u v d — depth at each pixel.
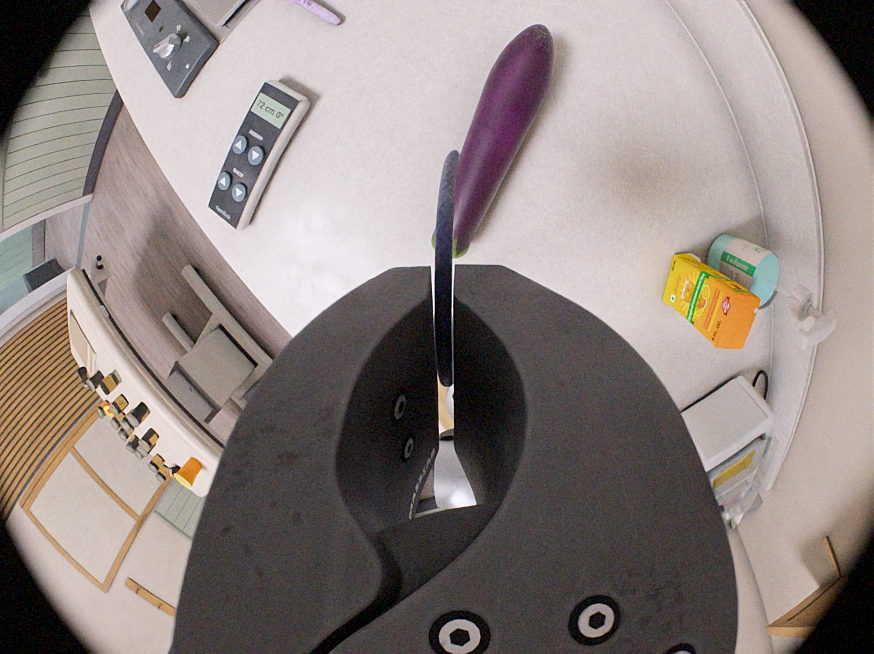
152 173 0.983
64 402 0.966
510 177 0.239
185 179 0.247
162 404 0.766
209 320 1.317
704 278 0.203
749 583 0.401
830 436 0.152
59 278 1.102
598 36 0.159
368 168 0.244
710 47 0.119
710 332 0.195
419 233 0.271
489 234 0.266
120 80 0.154
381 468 0.053
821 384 0.177
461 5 0.160
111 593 0.544
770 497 0.357
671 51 0.147
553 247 0.266
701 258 0.248
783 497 0.292
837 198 0.081
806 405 0.219
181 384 1.057
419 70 0.197
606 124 0.203
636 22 0.140
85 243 1.192
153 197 1.051
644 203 0.233
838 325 0.129
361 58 0.192
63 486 0.672
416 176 0.246
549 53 0.148
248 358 1.503
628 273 0.269
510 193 0.246
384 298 0.064
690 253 0.248
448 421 0.366
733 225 0.222
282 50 0.182
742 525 0.556
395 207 0.261
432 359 0.079
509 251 0.272
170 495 1.515
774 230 0.195
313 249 0.286
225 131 0.223
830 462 0.145
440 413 0.360
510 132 0.187
